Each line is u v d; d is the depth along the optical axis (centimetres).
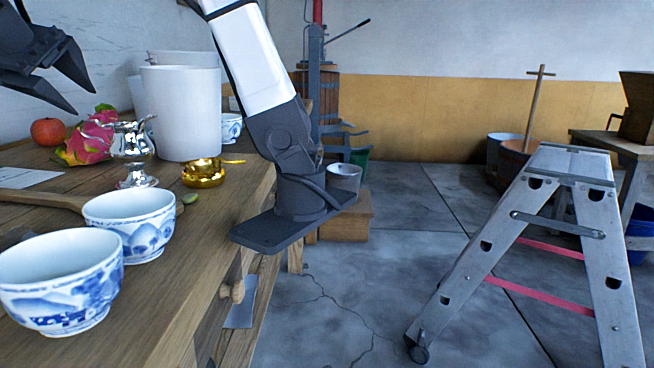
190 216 48.3
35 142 81.8
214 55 115.3
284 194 45.1
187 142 68.8
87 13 103.3
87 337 28.0
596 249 94.5
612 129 356.7
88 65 104.6
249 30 38.9
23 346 27.0
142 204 41.7
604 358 100.4
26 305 24.8
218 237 43.2
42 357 26.1
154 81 64.8
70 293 25.6
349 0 329.6
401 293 171.4
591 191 98.4
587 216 93.7
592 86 344.1
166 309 31.2
